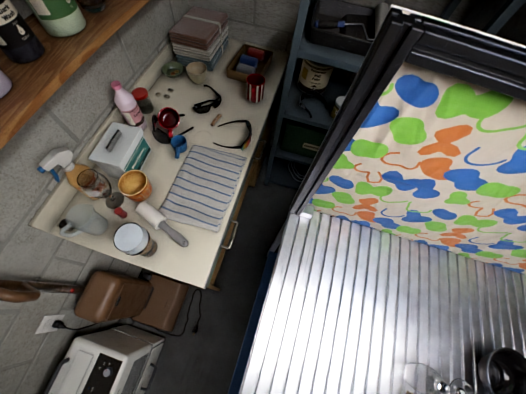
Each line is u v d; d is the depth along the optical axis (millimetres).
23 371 777
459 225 631
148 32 947
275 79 1143
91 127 816
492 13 697
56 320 870
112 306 915
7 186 586
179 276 717
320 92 1217
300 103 1151
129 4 559
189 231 782
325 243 794
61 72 438
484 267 791
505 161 398
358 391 603
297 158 1478
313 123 1155
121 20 539
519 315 719
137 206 753
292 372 614
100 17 527
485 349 667
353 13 942
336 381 611
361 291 722
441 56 265
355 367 633
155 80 1071
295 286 716
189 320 1436
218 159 906
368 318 688
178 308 1423
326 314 688
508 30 619
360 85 324
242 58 1112
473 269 778
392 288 732
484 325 698
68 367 836
